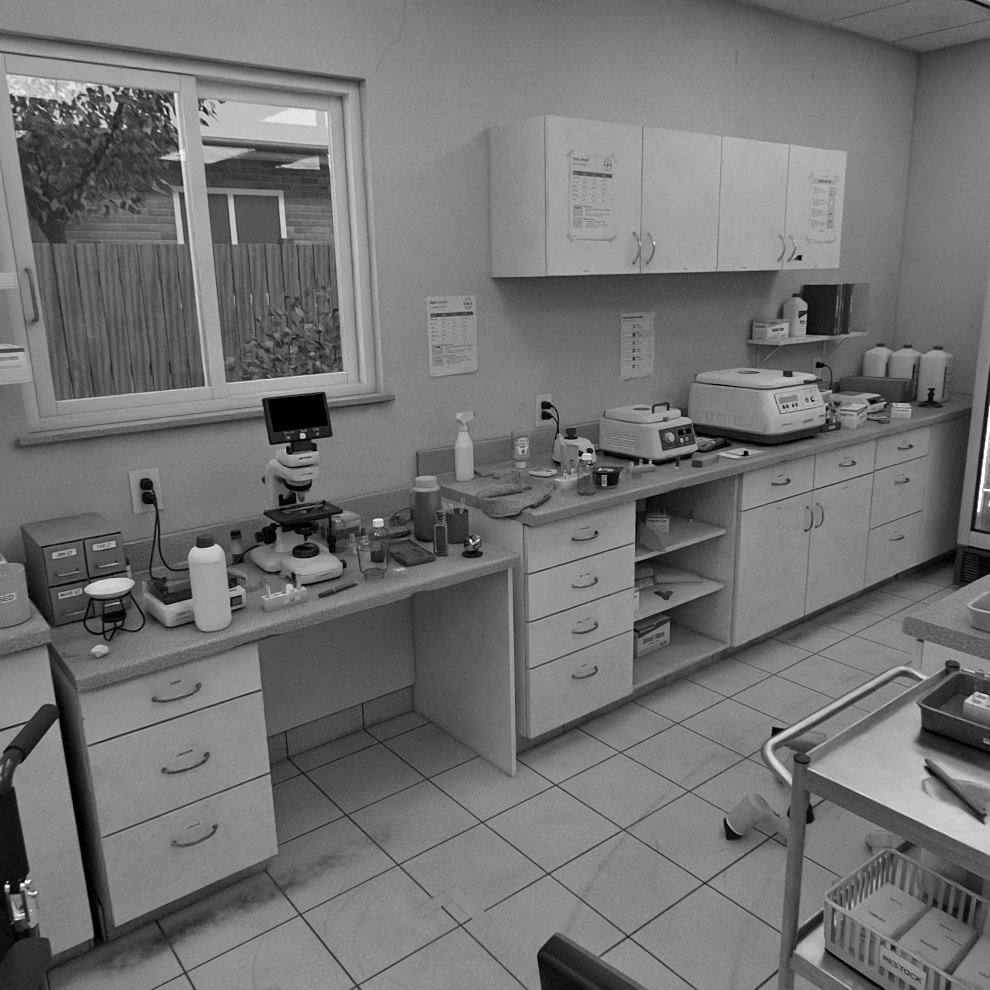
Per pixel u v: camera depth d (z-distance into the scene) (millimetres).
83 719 1909
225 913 2240
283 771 2881
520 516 2653
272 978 2028
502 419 3294
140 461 2479
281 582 2233
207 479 2612
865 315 4434
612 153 2968
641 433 3211
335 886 2330
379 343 2908
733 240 3457
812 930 1433
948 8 3844
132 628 2115
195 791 2110
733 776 2794
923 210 4776
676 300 3792
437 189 2933
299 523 2440
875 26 4106
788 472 3495
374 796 2730
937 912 1380
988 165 4481
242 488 2688
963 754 1345
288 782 2817
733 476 3316
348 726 3091
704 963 2043
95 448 2396
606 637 2971
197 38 2371
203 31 2377
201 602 2056
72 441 2356
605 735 3058
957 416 4281
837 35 4175
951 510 4527
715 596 3488
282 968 2057
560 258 2906
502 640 2728
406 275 2917
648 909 2220
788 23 3929
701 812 2612
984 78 4427
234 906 2265
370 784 2795
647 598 3301
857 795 1227
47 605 2151
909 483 4174
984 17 3997
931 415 4136
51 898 1936
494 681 2804
